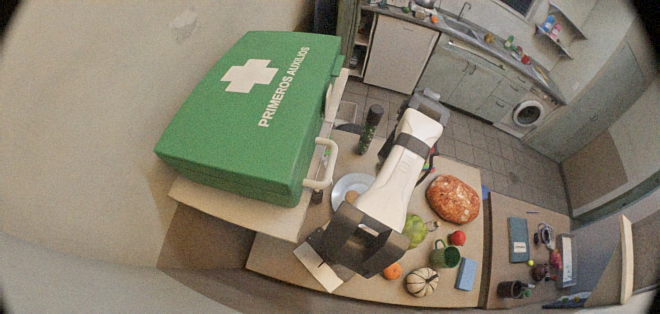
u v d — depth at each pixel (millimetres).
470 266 584
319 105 254
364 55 2171
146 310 116
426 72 1673
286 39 300
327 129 332
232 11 276
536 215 706
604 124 843
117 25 100
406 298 568
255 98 231
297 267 607
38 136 51
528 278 563
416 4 1297
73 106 87
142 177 211
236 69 258
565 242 606
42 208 60
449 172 791
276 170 189
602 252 346
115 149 157
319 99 243
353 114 1705
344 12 504
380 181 231
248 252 715
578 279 466
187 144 198
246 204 269
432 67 1600
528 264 586
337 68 290
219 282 352
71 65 68
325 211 696
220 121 213
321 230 646
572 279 493
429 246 650
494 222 692
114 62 120
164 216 267
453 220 661
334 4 636
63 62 57
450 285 582
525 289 541
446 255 622
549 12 747
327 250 261
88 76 94
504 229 677
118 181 169
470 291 567
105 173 147
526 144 1872
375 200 220
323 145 295
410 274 576
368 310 478
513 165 1737
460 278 571
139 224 212
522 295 507
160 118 222
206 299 229
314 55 277
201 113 219
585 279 409
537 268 548
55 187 78
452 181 676
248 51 282
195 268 373
